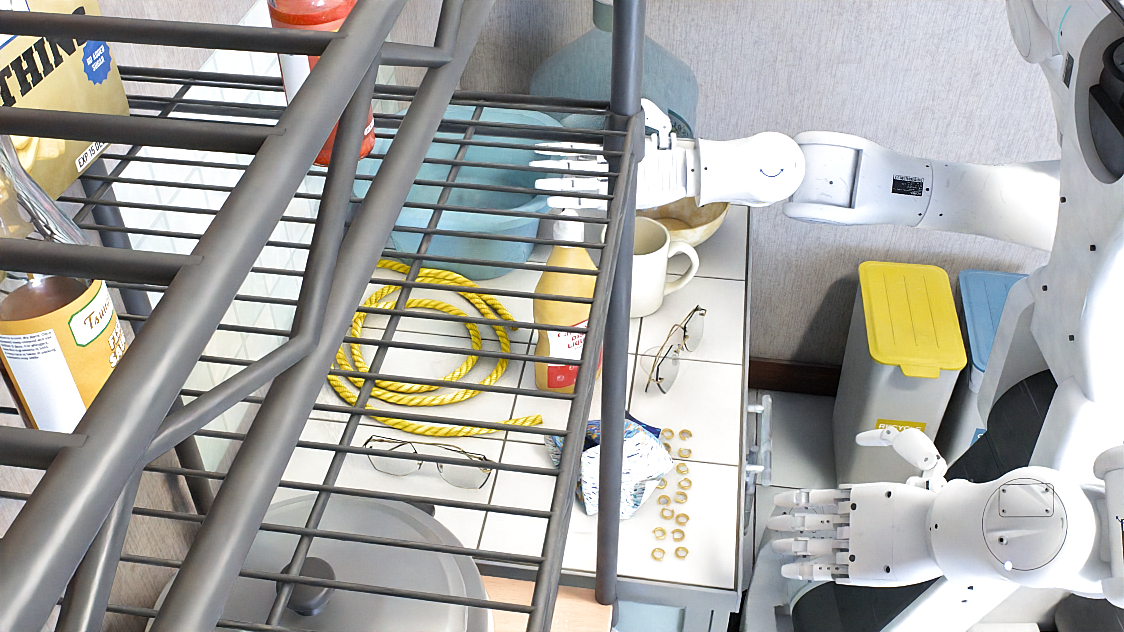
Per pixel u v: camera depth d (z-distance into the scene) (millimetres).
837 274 2141
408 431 1151
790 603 1493
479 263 551
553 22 1883
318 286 127
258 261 1142
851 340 2083
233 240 100
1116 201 907
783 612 1581
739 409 1177
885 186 1209
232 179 1059
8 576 72
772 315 2234
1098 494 714
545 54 1925
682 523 1057
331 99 121
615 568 961
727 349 1249
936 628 1302
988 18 1762
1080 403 1017
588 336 507
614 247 599
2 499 743
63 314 390
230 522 107
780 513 1628
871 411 1919
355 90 131
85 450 81
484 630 786
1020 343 1161
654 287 1265
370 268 140
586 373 489
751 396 2342
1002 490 719
